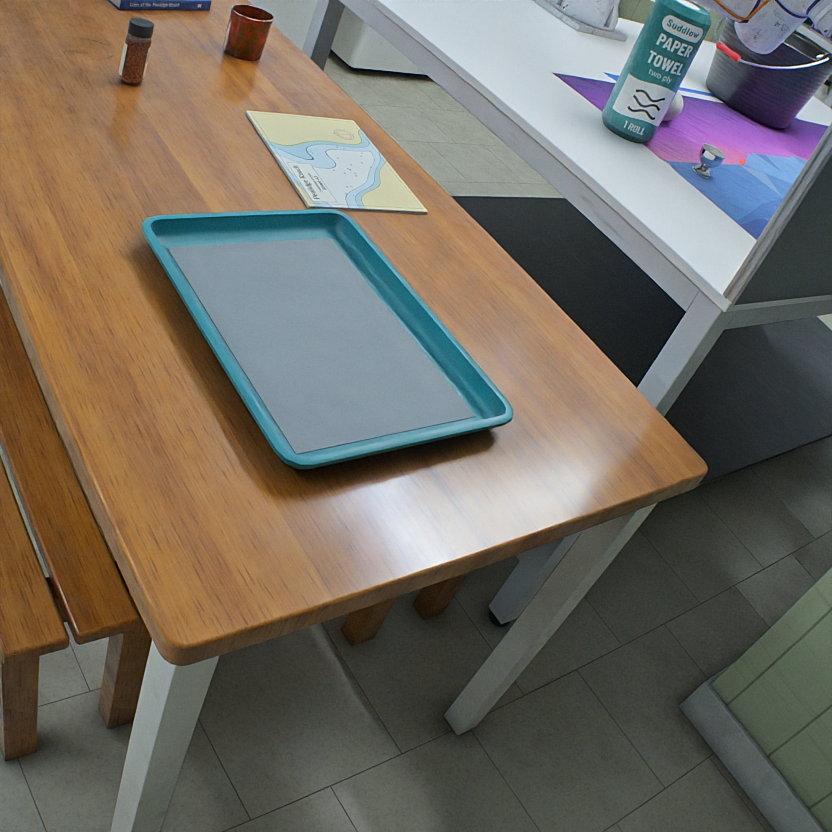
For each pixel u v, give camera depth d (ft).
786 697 5.214
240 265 3.605
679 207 4.785
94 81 4.435
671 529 7.301
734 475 8.243
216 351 3.035
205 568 2.478
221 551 2.543
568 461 3.432
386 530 2.835
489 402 3.442
